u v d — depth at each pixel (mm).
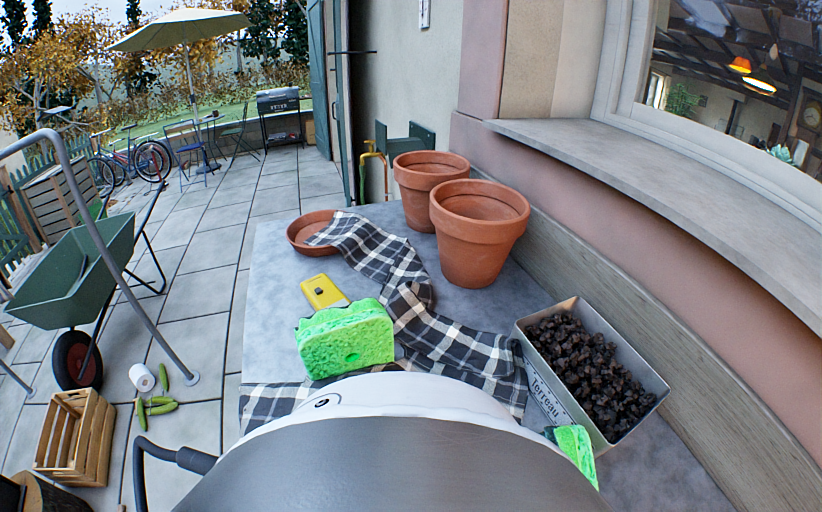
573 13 440
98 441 650
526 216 391
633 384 263
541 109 545
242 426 261
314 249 515
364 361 315
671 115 423
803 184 208
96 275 913
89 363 900
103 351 1103
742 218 213
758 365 155
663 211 237
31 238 1686
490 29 453
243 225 2297
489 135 548
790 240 173
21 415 579
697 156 379
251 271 493
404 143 850
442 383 76
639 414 246
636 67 460
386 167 1238
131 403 921
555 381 269
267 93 3575
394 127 1125
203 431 911
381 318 288
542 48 468
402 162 608
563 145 382
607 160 336
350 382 77
